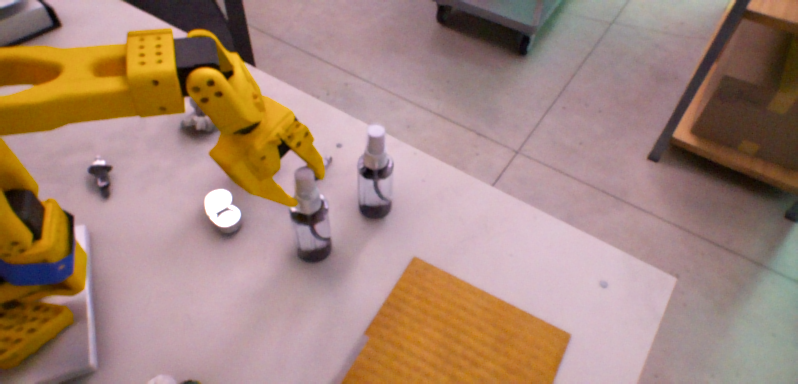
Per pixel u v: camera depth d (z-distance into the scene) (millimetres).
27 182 438
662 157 1932
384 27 2350
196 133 677
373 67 2182
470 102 2075
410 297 543
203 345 510
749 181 1877
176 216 599
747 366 1469
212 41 382
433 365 500
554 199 1796
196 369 496
